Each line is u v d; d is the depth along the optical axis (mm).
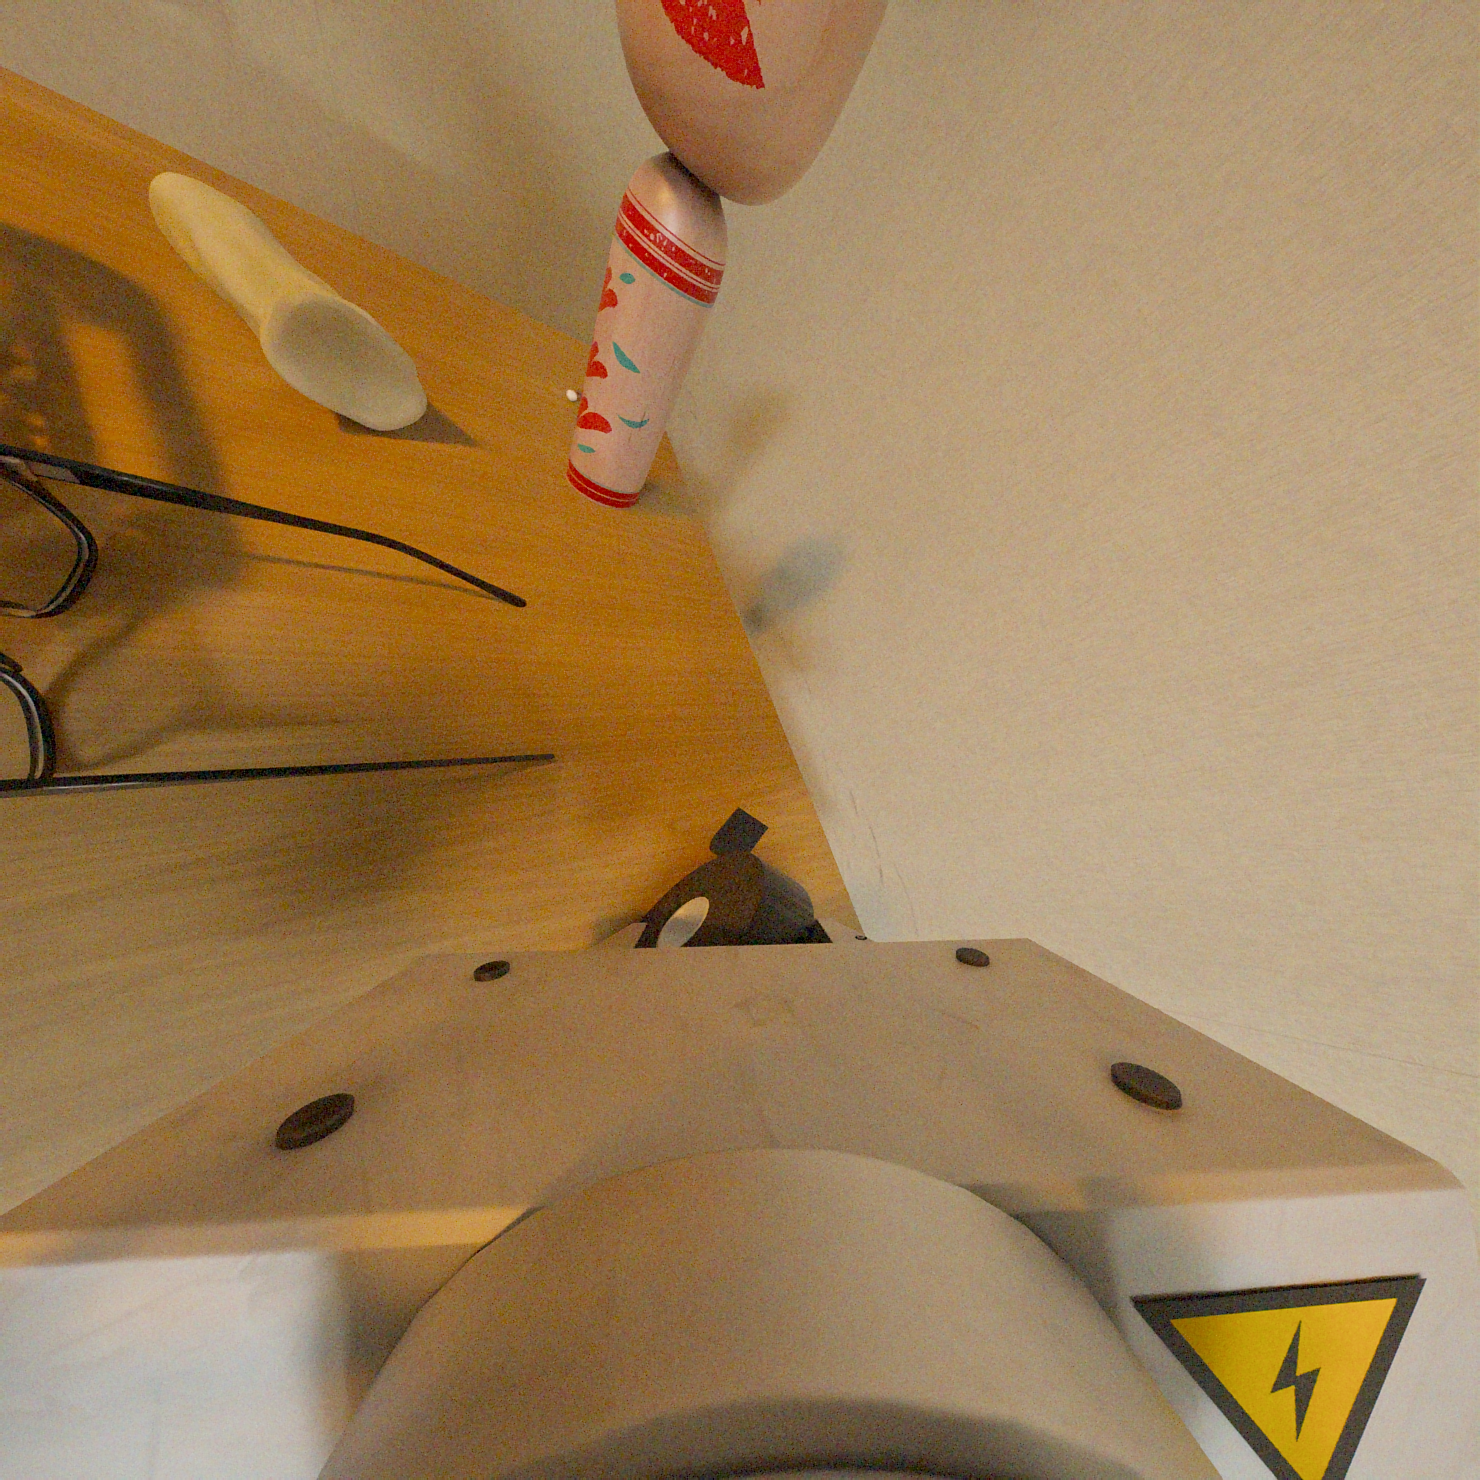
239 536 164
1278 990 251
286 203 246
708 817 217
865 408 431
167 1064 107
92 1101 100
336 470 194
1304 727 231
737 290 569
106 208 191
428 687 175
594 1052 56
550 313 631
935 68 337
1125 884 305
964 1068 52
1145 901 297
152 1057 106
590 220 546
